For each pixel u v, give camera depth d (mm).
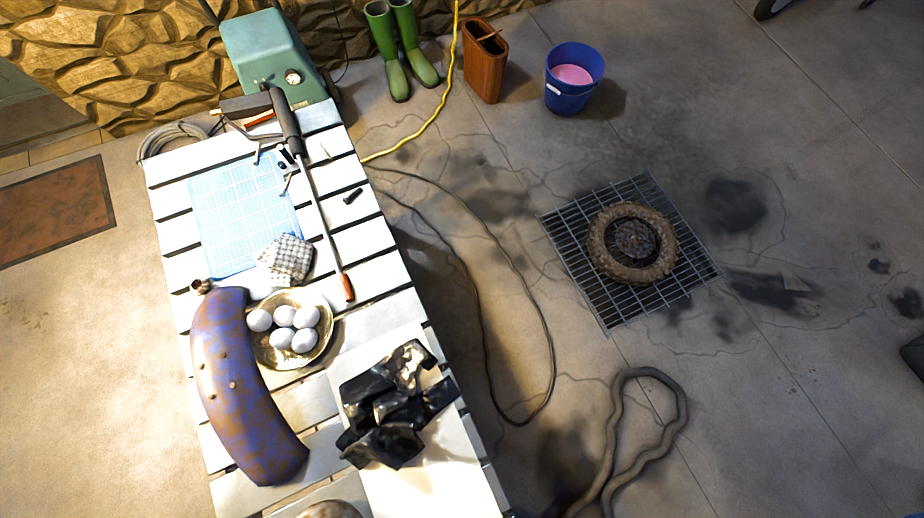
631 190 1836
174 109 1863
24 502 1334
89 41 1481
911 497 1412
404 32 1856
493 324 1596
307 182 898
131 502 1342
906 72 2161
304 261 831
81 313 1567
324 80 1832
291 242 830
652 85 2077
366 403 715
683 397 1481
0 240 1663
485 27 1810
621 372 1515
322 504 672
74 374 1485
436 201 1792
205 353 674
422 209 1776
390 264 857
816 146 1963
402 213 1766
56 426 1420
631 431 1466
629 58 2142
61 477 1363
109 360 1506
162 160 936
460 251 1707
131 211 1733
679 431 1470
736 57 2167
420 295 1632
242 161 938
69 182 1771
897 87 2119
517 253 1711
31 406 1441
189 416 1443
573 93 1795
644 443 1452
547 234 1743
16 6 1308
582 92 1795
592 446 1444
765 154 1937
